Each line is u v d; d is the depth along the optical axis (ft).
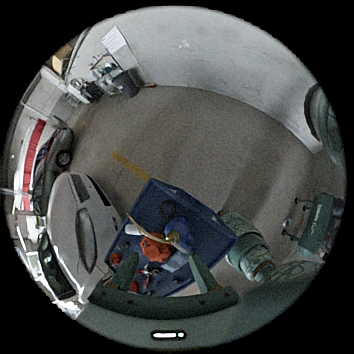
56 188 2.533
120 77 3.977
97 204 2.803
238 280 2.355
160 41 1.817
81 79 5.696
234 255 1.316
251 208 2.983
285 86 1.146
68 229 1.762
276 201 2.658
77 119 11.178
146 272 1.043
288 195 2.465
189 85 4.662
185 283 0.920
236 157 3.463
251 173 3.196
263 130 3.221
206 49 1.793
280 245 2.123
